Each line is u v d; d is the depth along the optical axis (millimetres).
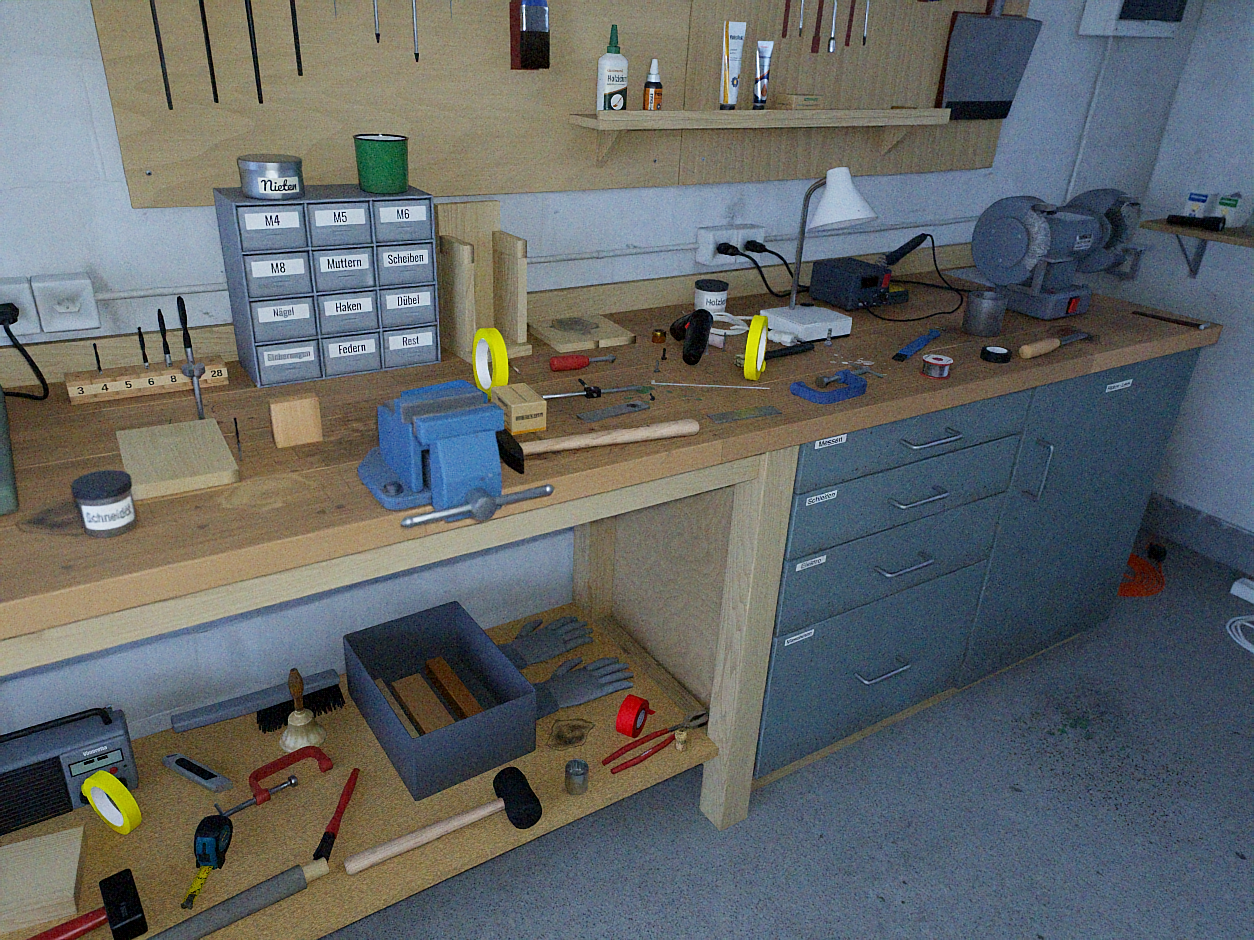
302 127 1457
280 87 1419
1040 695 2238
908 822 1853
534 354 1645
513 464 1208
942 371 1624
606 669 1900
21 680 1589
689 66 1788
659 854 1748
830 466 1537
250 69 1389
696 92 1819
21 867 1403
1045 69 2382
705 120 1726
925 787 1942
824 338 1800
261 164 1318
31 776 1487
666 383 1538
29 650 969
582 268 1864
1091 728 2141
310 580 1113
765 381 1575
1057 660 2370
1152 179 2822
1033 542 2020
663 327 1835
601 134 1720
